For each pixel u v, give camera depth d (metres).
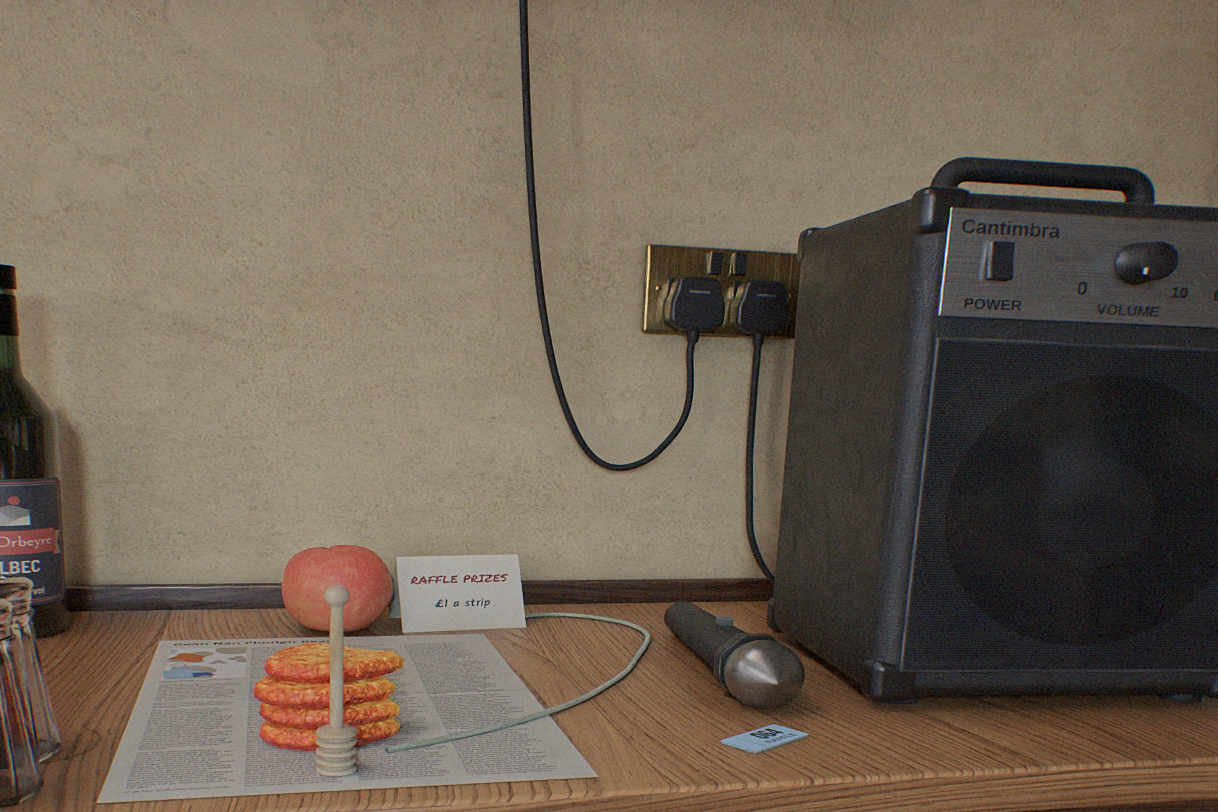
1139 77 1.103
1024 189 1.101
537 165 0.990
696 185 1.026
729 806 0.597
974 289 0.683
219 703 0.706
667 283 1.031
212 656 0.819
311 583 0.875
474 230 0.990
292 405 0.986
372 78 0.944
